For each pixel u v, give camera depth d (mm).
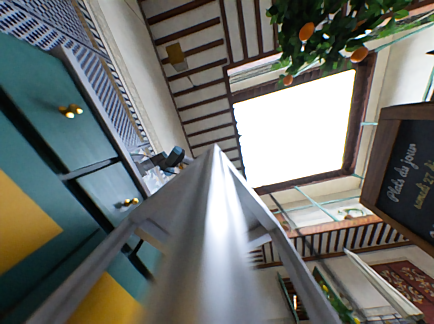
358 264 2692
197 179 139
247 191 286
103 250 244
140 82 1410
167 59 2319
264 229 356
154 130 1452
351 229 4135
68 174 294
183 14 2120
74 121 319
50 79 291
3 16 494
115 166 405
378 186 532
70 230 262
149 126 1366
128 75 1214
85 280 207
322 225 4299
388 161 479
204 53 2325
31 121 244
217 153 218
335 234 4226
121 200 396
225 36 2220
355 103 5280
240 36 2233
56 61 312
